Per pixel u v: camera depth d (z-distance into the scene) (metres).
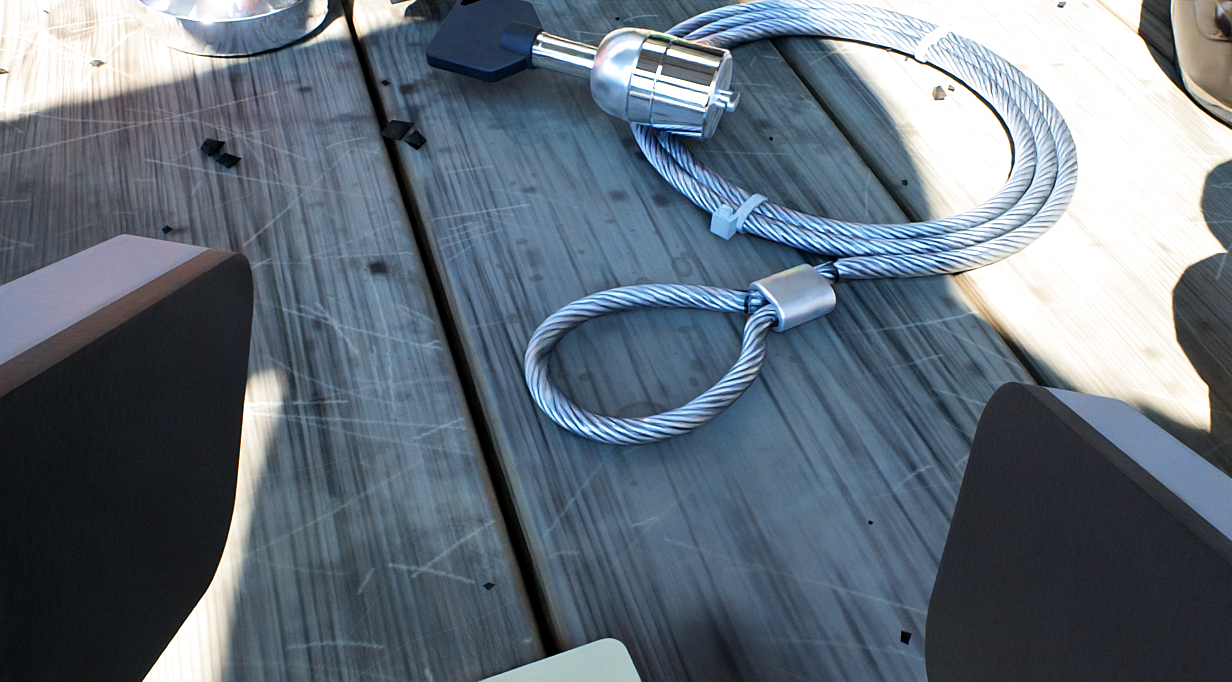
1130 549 0.053
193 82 0.280
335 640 0.177
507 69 0.267
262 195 0.251
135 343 0.052
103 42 0.289
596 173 0.268
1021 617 0.063
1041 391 0.067
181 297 0.057
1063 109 0.305
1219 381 0.235
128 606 0.057
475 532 0.193
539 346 0.217
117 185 0.250
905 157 0.283
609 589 0.188
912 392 0.226
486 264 0.242
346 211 0.250
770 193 0.268
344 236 0.244
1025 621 0.062
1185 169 0.290
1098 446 0.058
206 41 0.282
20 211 0.241
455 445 0.206
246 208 0.248
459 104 0.284
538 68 0.299
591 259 0.246
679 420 0.207
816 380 0.226
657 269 0.246
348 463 0.201
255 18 0.281
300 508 0.193
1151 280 0.257
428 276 0.257
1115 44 0.333
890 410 0.222
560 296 0.237
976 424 0.221
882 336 0.237
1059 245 0.263
